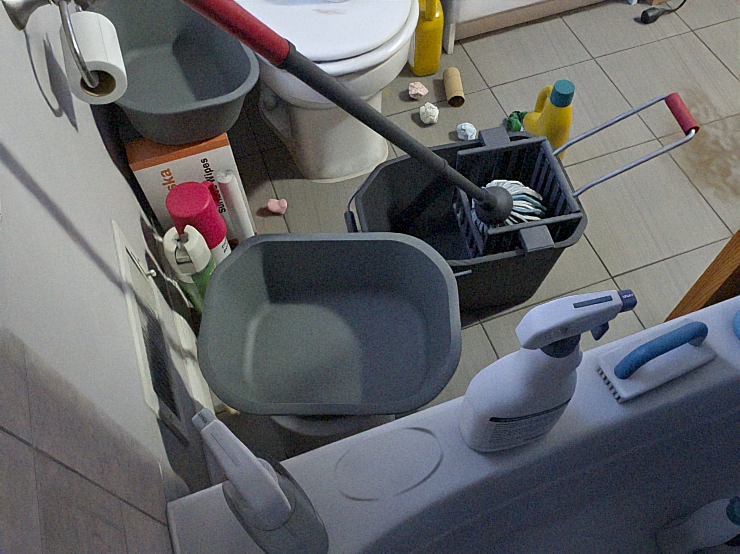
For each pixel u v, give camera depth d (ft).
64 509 1.438
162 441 2.674
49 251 2.014
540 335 1.634
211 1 1.667
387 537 2.246
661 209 4.800
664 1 5.999
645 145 5.124
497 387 1.980
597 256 4.607
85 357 2.031
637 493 3.380
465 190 3.343
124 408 2.279
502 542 3.257
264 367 2.988
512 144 3.956
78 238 2.394
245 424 4.016
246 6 3.914
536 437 2.284
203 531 2.221
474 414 2.075
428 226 4.631
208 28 4.094
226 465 1.432
